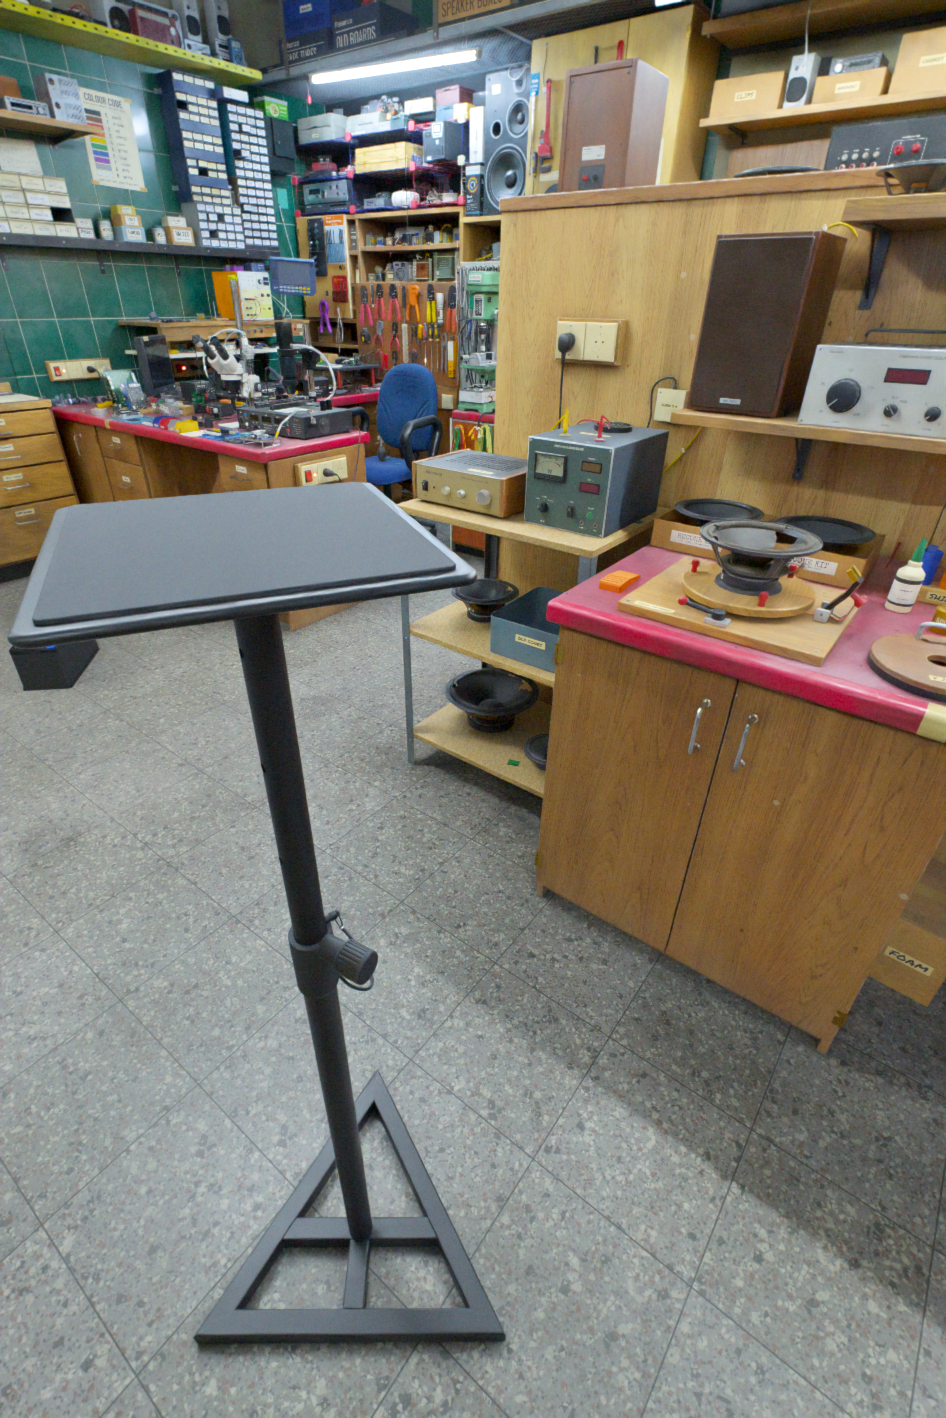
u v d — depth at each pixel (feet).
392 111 12.861
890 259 4.244
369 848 6.170
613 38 9.968
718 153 10.757
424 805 6.699
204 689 8.613
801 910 4.071
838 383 3.965
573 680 4.413
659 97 5.473
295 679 8.862
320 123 13.691
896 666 3.311
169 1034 4.601
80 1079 4.332
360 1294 3.332
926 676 3.226
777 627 3.722
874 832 3.581
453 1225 3.673
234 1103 4.214
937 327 4.242
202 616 1.168
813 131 9.949
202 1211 3.717
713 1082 4.360
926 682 3.175
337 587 1.270
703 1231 3.662
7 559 11.443
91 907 5.543
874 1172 3.919
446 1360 3.207
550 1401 3.092
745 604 3.763
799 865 3.949
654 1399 3.101
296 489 1.864
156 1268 3.497
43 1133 4.052
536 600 6.461
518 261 5.709
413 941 5.286
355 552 1.413
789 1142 4.054
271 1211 3.720
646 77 5.219
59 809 6.587
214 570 1.312
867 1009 4.821
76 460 12.077
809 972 4.228
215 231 13.337
